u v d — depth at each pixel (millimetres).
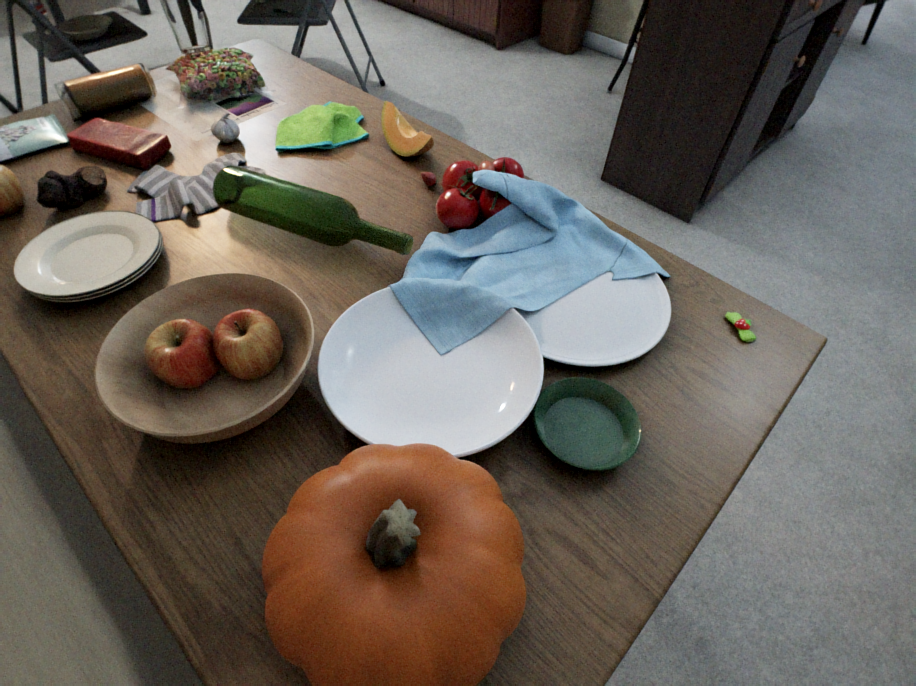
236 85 1096
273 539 407
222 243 806
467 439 579
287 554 389
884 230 2155
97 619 465
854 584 1229
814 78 2316
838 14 2033
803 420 1529
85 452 572
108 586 574
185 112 1067
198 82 1059
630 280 766
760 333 723
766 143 2402
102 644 433
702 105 1845
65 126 1021
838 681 1096
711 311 748
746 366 684
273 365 620
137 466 564
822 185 2357
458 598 367
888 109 2910
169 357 569
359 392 622
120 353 593
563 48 3178
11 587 349
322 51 3104
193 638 460
